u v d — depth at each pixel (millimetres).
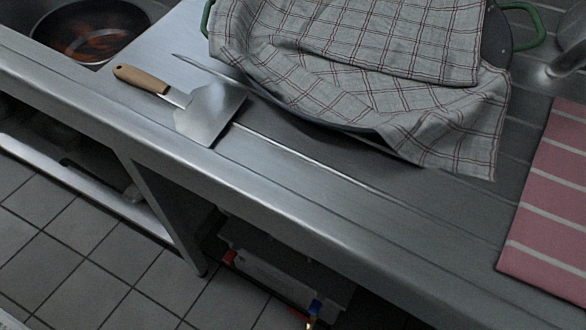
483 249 470
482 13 654
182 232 1010
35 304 1266
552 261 457
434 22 685
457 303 409
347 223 455
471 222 489
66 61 634
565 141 549
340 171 524
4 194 1475
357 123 546
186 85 611
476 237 474
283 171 527
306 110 568
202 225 1150
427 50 641
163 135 523
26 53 641
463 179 519
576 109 581
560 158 534
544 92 603
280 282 1137
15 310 1257
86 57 1062
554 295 444
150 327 1227
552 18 701
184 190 1198
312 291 992
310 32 669
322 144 552
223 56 537
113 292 1284
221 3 628
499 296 441
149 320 1238
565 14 656
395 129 499
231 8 626
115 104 551
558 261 458
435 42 656
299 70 607
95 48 1081
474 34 656
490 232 482
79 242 1375
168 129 529
